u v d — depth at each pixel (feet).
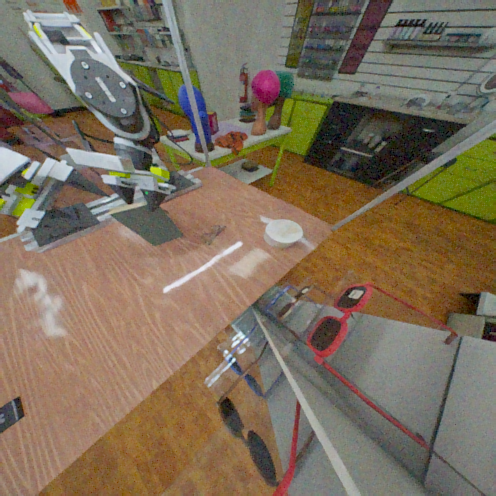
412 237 5.054
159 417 2.613
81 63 0.464
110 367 1.094
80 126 10.488
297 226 1.650
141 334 1.216
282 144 4.704
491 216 5.302
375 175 6.257
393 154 5.389
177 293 1.411
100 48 0.588
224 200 2.209
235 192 2.324
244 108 4.197
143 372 1.081
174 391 2.805
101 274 1.511
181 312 1.316
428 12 3.879
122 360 1.118
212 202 2.179
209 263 1.600
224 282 1.480
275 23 5.655
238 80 8.058
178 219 1.971
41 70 10.118
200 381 2.891
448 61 4.186
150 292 1.413
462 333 3.184
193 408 2.681
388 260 4.519
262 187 6.592
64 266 1.557
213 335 1.219
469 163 4.699
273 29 5.807
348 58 5.214
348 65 5.332
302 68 6.080
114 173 0.905
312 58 5.774
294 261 1.629
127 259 1.615
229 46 7.129
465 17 3.651
